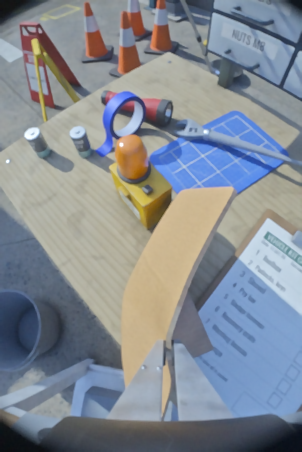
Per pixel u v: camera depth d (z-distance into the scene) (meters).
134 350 0.222
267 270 0.362
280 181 0.441
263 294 0.346
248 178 0.441
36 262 1.192
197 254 0.163
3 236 1.259
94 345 1.018
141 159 0.300
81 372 0.784
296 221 0.403
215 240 0.390
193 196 0.230
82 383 0.825
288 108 1.692
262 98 1.741
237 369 0.301
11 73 2.004
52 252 0.385
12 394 0.419
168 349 0.165
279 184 0.438
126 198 0.375
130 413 0.082
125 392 0.099
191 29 2.279
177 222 0.231
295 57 0.274
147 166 0.327
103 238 0.395
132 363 0.222
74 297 1.113
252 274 0.360
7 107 1.764
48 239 0.396
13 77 1.967
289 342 0.314
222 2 0.286
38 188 0.443
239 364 0.304
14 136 1.606
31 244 1.237
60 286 1.137
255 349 0.312
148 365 0.129
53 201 0.429
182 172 0.449
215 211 0.171
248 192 0.431
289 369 0.297
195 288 0.356
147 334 0.211
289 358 0.304
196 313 0.284
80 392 0.811
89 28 1.788
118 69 1.893
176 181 0.440
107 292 0.356
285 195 0.427
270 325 0.326
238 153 0.468
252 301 0.342
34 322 1.056
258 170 0.449
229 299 0.344
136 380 0.111
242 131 0.496
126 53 1.709
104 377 0.836
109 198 0.430
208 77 0.590
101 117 0.526
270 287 0.350
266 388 0.288
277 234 0.388
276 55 0.290
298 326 0.323
